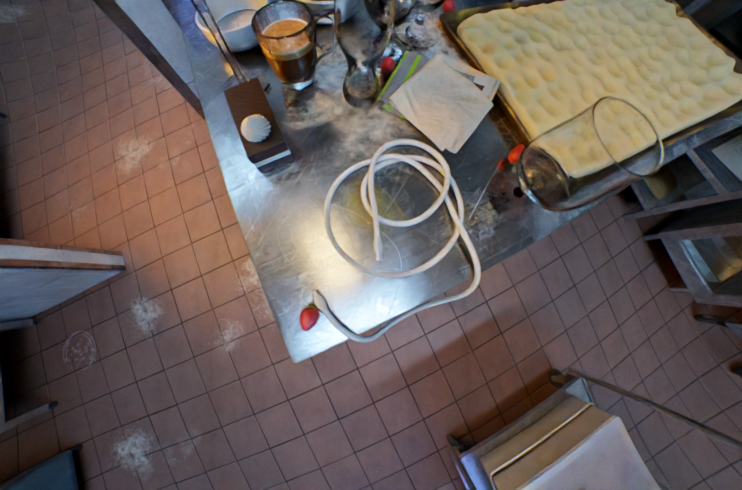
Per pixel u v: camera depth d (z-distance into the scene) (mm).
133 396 992
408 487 960
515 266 1166
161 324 1063
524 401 1043
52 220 1137
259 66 316
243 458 965
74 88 1308
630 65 320
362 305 260
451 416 1027
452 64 312
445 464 983
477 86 302
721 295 946
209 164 1221
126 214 1156
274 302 258
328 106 305
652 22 343
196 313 1080
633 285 1167
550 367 1077
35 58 1348
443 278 268
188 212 1168
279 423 1002
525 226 283
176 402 999
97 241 1125
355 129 300
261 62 318
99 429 951
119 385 997
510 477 682
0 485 813
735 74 331
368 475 968
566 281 1160
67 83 1315
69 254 834
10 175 1180
